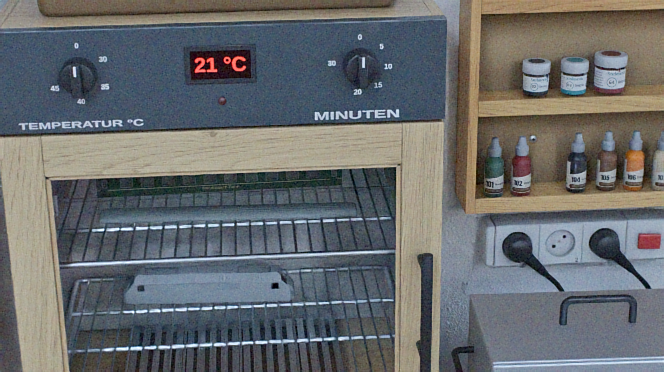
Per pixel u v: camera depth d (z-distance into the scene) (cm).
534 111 154.3
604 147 160.5
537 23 158.0
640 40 159.9
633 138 160.4
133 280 157.7
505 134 162.9
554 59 159.8
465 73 154.5
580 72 155.2
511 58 159.3
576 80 155.6
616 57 154.9
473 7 149.1
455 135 163.1
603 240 163.2
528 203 158.6
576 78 155.5
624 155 165.3
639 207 168.9
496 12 149.5
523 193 160.3
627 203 159.7
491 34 158.0
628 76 161.4
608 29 159.0
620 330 141.9
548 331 141.9
